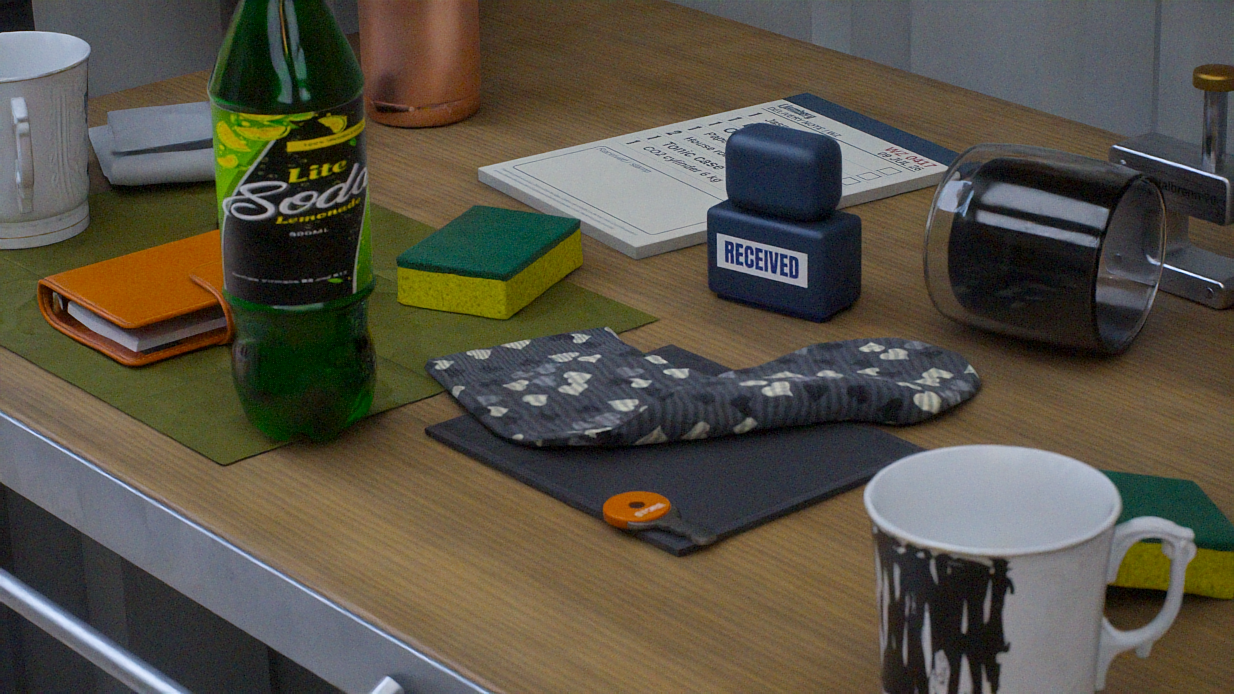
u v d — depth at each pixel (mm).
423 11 1673
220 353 1403
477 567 1195
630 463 1272
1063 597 1003
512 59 1817
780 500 1235
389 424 1325
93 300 1406
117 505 1285
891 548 1012
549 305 1446
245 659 2085
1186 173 1412
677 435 1278
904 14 1868
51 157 1524
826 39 1913
